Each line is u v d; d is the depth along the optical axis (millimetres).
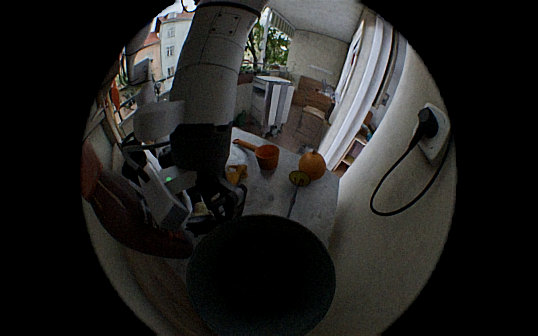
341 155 1330
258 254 113
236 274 98
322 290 64
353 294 86
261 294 83
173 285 90
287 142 1821
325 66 2120
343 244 211
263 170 287
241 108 1943
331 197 264
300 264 109
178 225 73
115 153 150
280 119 1552
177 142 80
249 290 88
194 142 83
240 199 121
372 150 243
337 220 304
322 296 59
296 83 2927
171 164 228
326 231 210
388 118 172
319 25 946
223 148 110
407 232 61
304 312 55
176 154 86
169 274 108
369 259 110
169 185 83
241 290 80
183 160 88
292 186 269
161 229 89
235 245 115
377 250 105
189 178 108
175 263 128
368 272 94
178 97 60
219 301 64
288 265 113
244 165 276
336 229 282
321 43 1622
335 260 201
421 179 59
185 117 70
